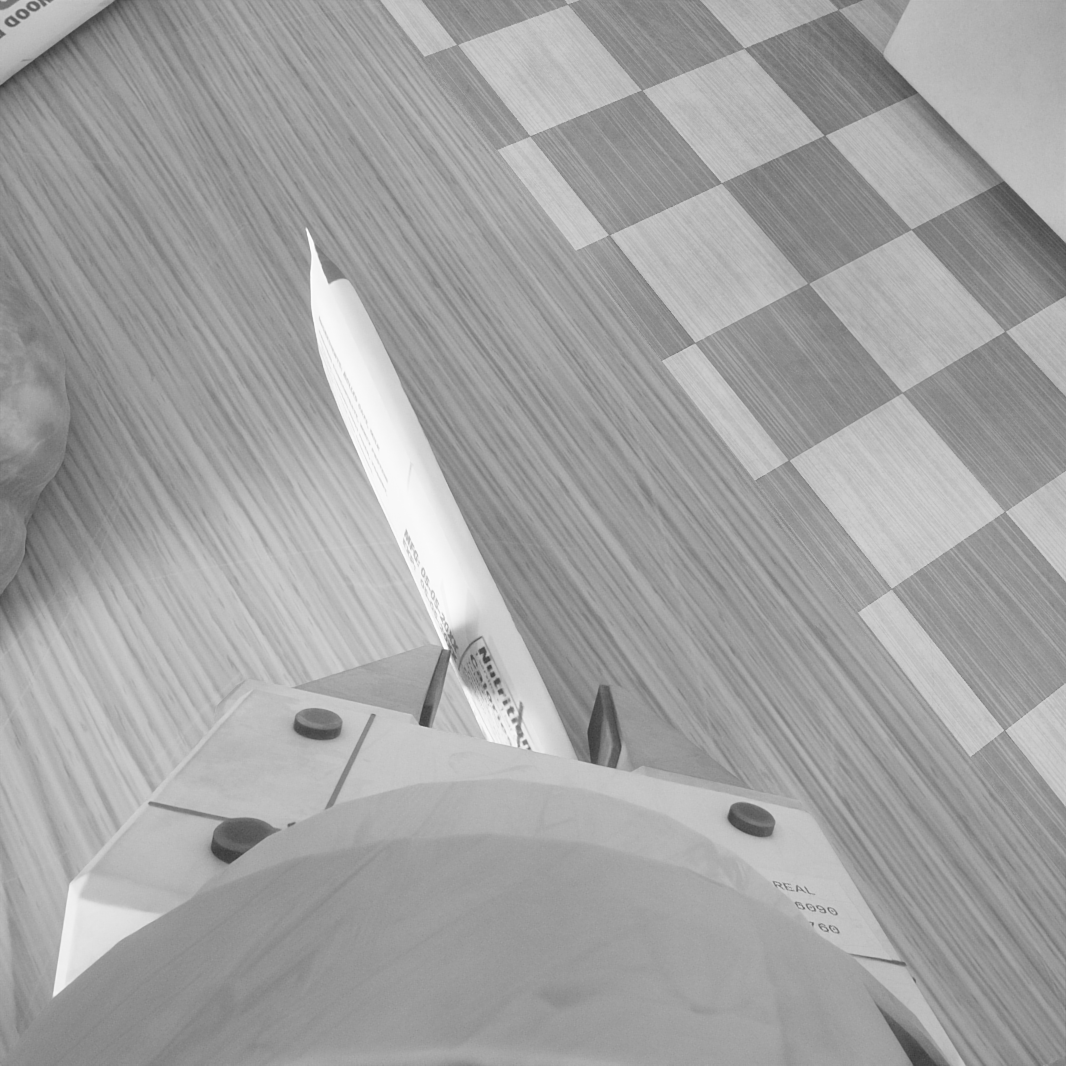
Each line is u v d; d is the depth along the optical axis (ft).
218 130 0.883
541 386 0.815
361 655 0.705
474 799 0.230
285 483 0.752
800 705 0.729
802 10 5.471
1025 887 0.695
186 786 0.310
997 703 3.924
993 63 4.649
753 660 0.739
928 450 4.377
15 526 0.634
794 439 4.316
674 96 5.080
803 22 5.432
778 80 5.221
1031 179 4.779
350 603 0.720
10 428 0.617
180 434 0.758
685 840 0.234
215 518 0.734
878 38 5.452
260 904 0.173
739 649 0.741
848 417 4.398
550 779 0.383
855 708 0.733
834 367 4.501
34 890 0.619
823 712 0.729
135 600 0.701
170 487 0.739
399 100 0.924
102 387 0.766
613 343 0.841
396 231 0.862
